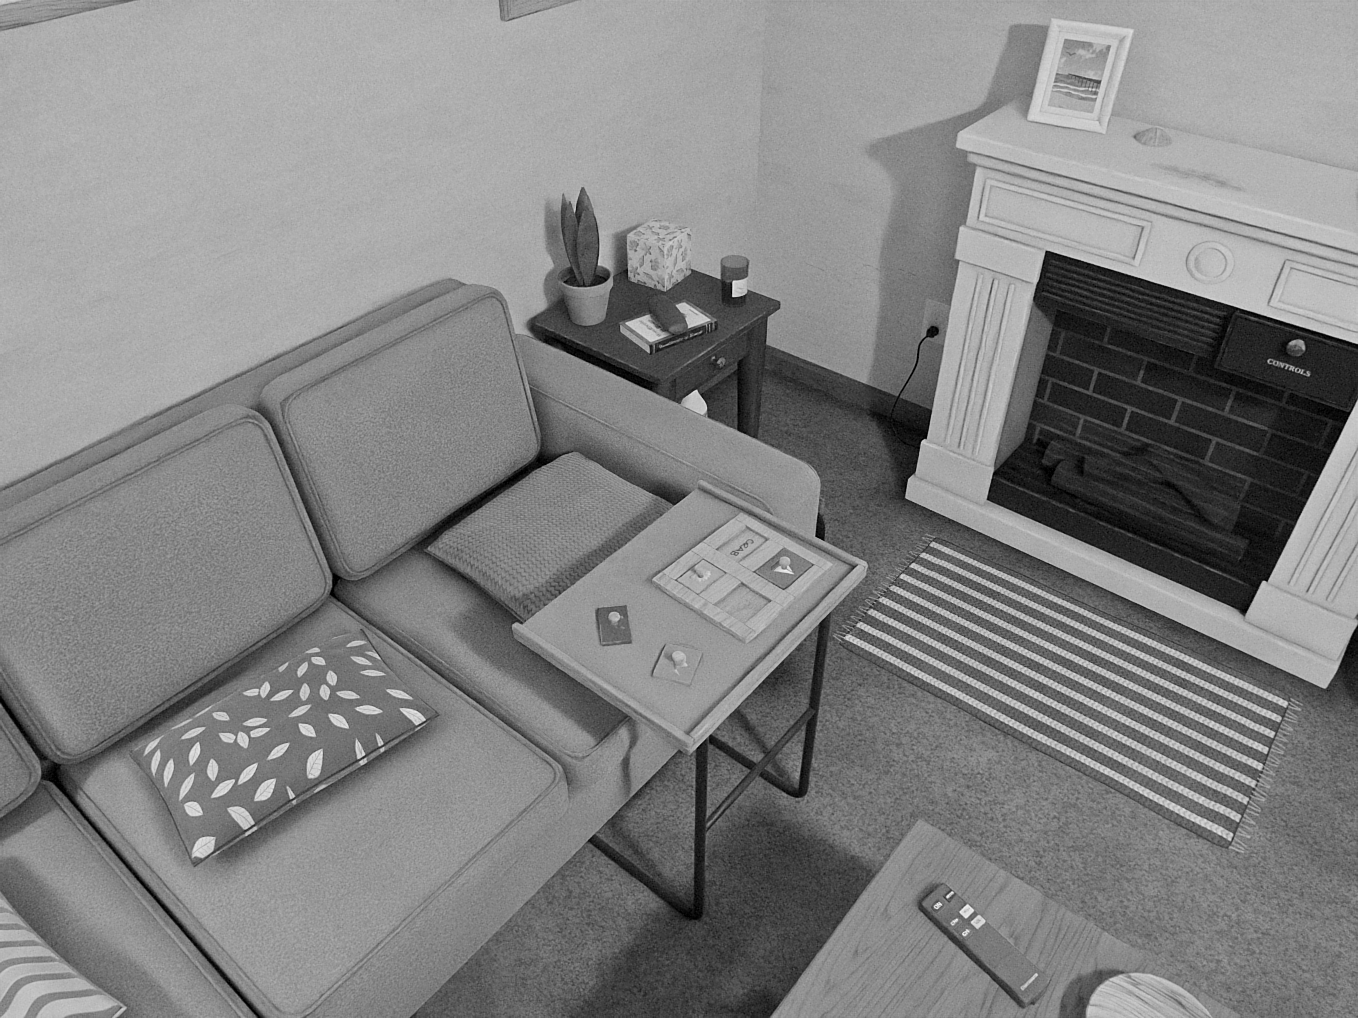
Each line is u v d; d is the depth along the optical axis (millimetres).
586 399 2159
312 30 1770
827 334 3161
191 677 1717
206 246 1780
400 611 1921
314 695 1611
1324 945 1838
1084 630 2448
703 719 1478
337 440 1809
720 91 2728
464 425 2023
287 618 1833
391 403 1865
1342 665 2359
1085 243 2181
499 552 1863
